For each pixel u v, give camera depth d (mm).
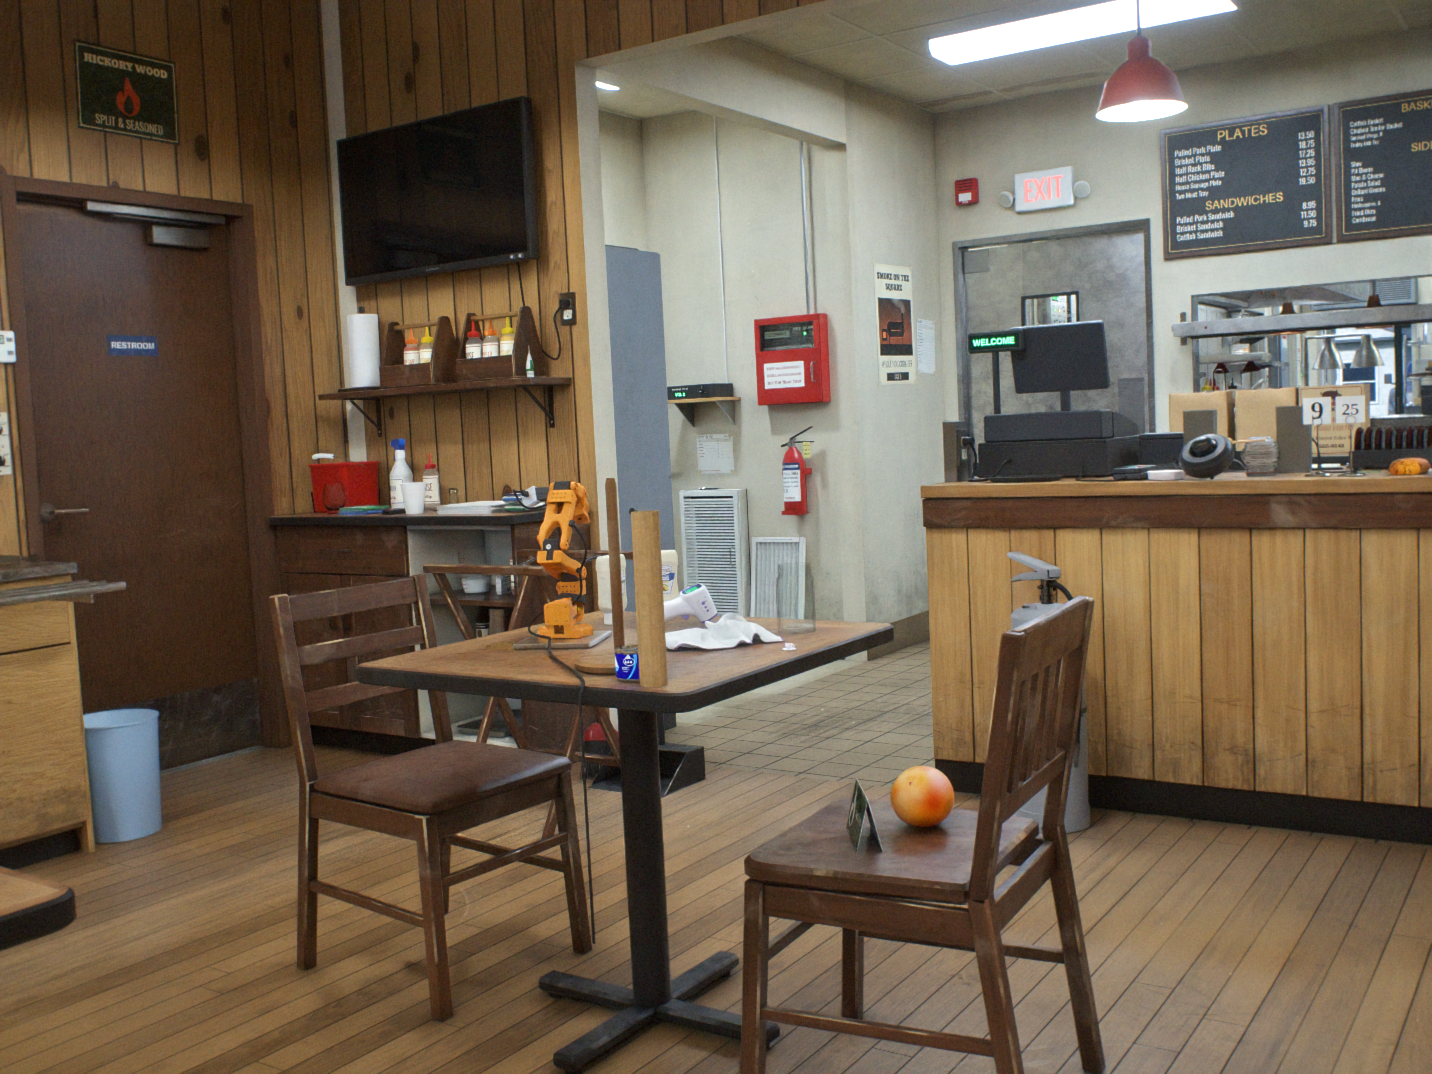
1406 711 3470
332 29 5406
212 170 5018
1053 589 3795
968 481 4233
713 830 3939
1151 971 2793
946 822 2395
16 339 4391
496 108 4825
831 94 6272
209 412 5104
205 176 4993
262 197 5205
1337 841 3545
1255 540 3645
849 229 6422
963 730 4173
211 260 5107
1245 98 6315
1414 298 14419
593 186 4835
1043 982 2769
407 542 4843
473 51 5001
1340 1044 2425
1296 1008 2582
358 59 5339
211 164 5014
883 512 6712
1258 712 3680
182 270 5004
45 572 3855
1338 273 6161
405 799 2752
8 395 4382
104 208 4675
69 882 3721
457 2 5024
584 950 3042
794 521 6735
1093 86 6706
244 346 5180
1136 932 3006
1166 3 5197
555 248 4867
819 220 6506
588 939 3054
